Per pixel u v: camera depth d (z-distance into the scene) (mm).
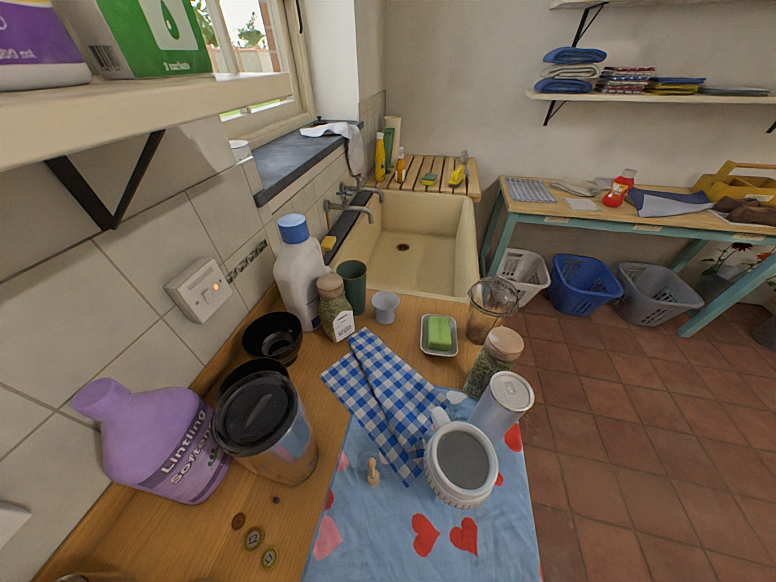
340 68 1109
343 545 364
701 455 1210
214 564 352
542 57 1328
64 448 322
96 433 353
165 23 243
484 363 452
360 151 1147
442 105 1556
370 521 382
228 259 539
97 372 344
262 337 581
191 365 488
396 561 352
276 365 495
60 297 298
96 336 337
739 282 1429
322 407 507
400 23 1363
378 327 654
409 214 1385
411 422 472
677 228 1298
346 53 1072
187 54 267
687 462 1190
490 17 1278
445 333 591
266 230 647
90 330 330
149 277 391
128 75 228
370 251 1292
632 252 1877
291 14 980
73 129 134
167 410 318
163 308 419
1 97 139
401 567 348
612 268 1991
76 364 321
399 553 358
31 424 290
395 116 1525
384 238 1416
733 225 1207
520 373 1528
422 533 372
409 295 761
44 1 168
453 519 383
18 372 275
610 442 1254
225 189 505
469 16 1291
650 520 1045
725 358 1588
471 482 382
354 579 340
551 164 1629
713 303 1542
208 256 489
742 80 1229
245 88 241
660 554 975
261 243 634
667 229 1311
